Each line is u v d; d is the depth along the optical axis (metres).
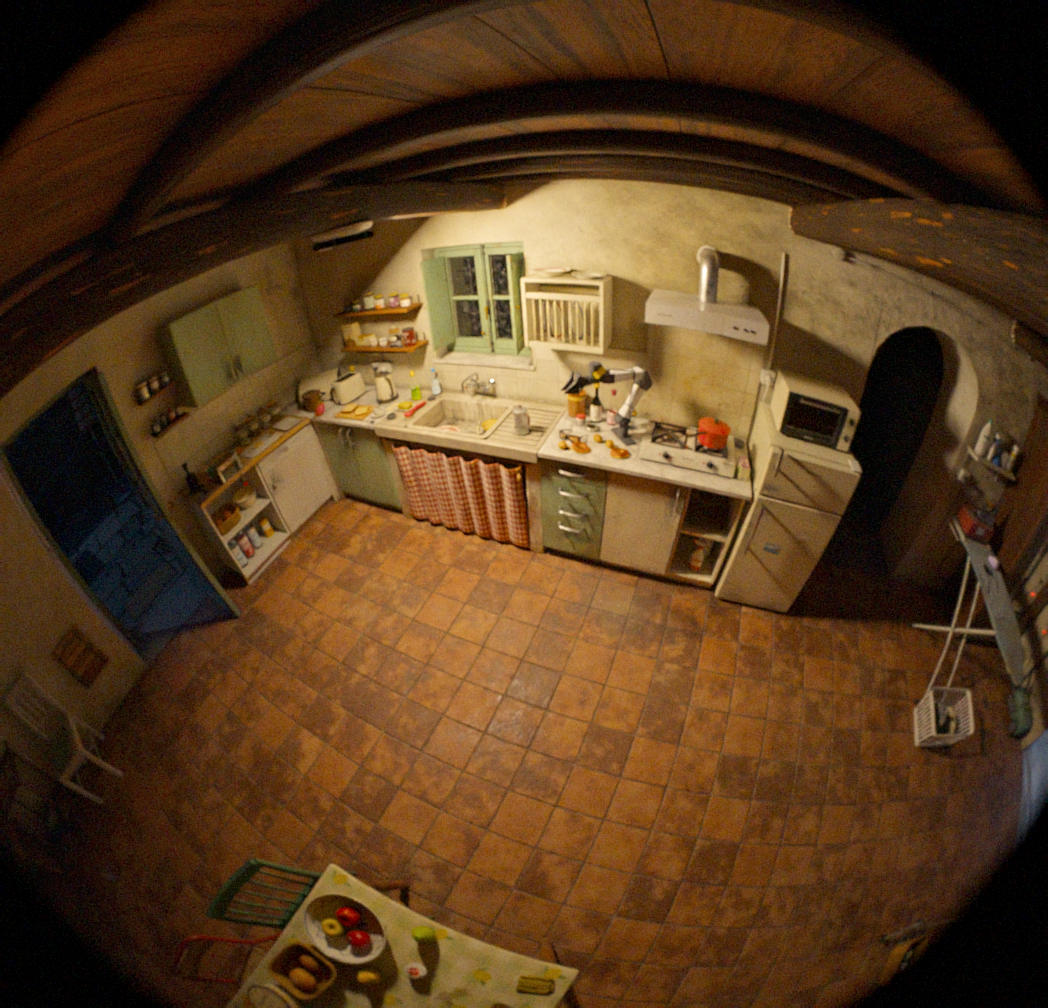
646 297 2.038
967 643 1.481
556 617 2.473
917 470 2.001
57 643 1.337
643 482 2.164
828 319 1.575
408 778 1.718
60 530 3.690
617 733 1.845
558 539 2.720
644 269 1.935
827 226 0.867
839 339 1.602
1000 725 0.773
